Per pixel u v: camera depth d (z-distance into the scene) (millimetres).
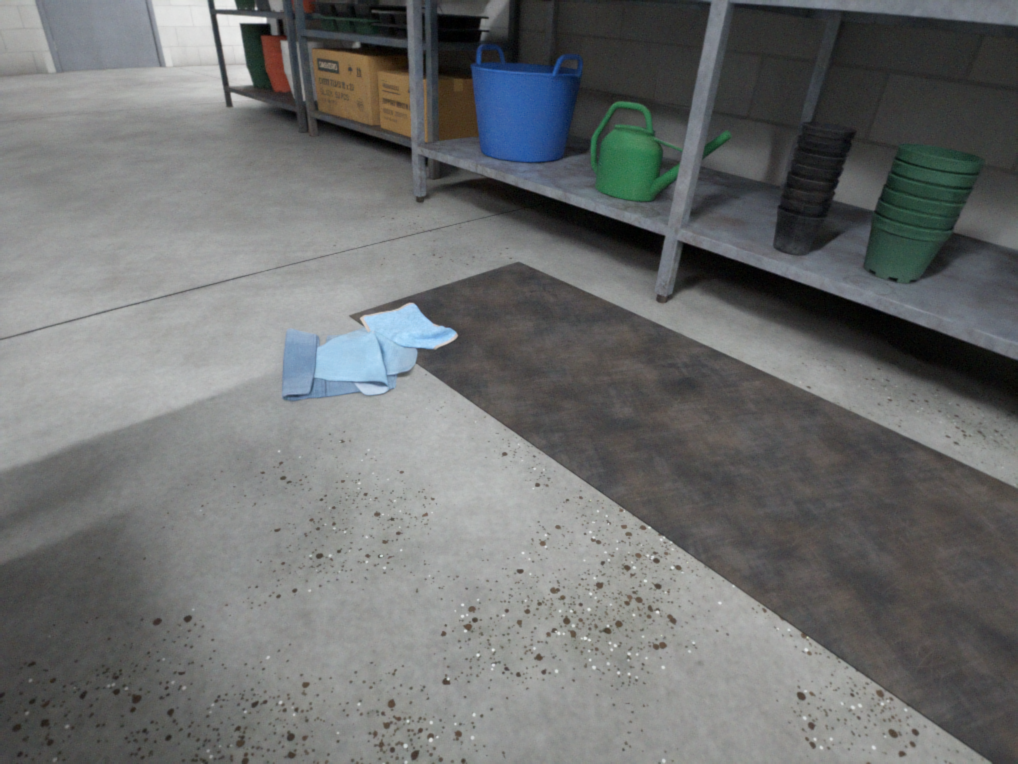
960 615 760
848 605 768
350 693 644
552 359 1273
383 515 875
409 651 692
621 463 993
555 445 1024
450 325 1380
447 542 839
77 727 588
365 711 629
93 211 1983
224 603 730
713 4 1189
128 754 571
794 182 1257
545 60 2388
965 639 728
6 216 1907
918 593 789
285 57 3315
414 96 2022
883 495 958
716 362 1304
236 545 809
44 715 595
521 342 1329
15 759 556
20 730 580
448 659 687
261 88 3859
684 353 1330
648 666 693
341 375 1174
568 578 797
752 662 703
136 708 611
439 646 700
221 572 769
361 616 728
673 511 902
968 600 781
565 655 700
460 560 813
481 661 687
